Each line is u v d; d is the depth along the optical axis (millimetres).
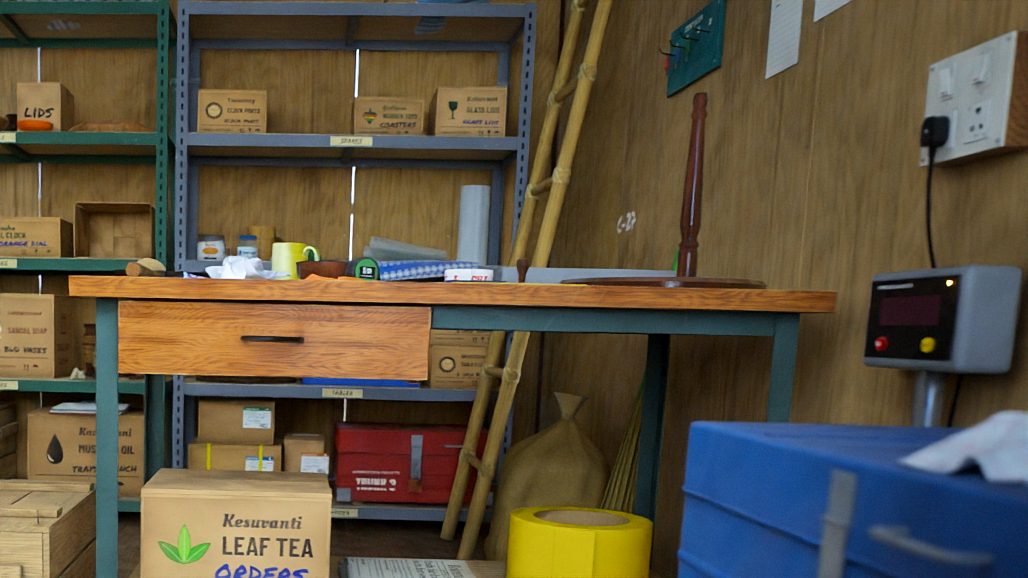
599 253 3424
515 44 3975
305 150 3911
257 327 1849
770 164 2194
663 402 2472
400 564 2382
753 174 2275
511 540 2335
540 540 2238
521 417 4196
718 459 1173
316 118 4056
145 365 1870
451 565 2382
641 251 3007
